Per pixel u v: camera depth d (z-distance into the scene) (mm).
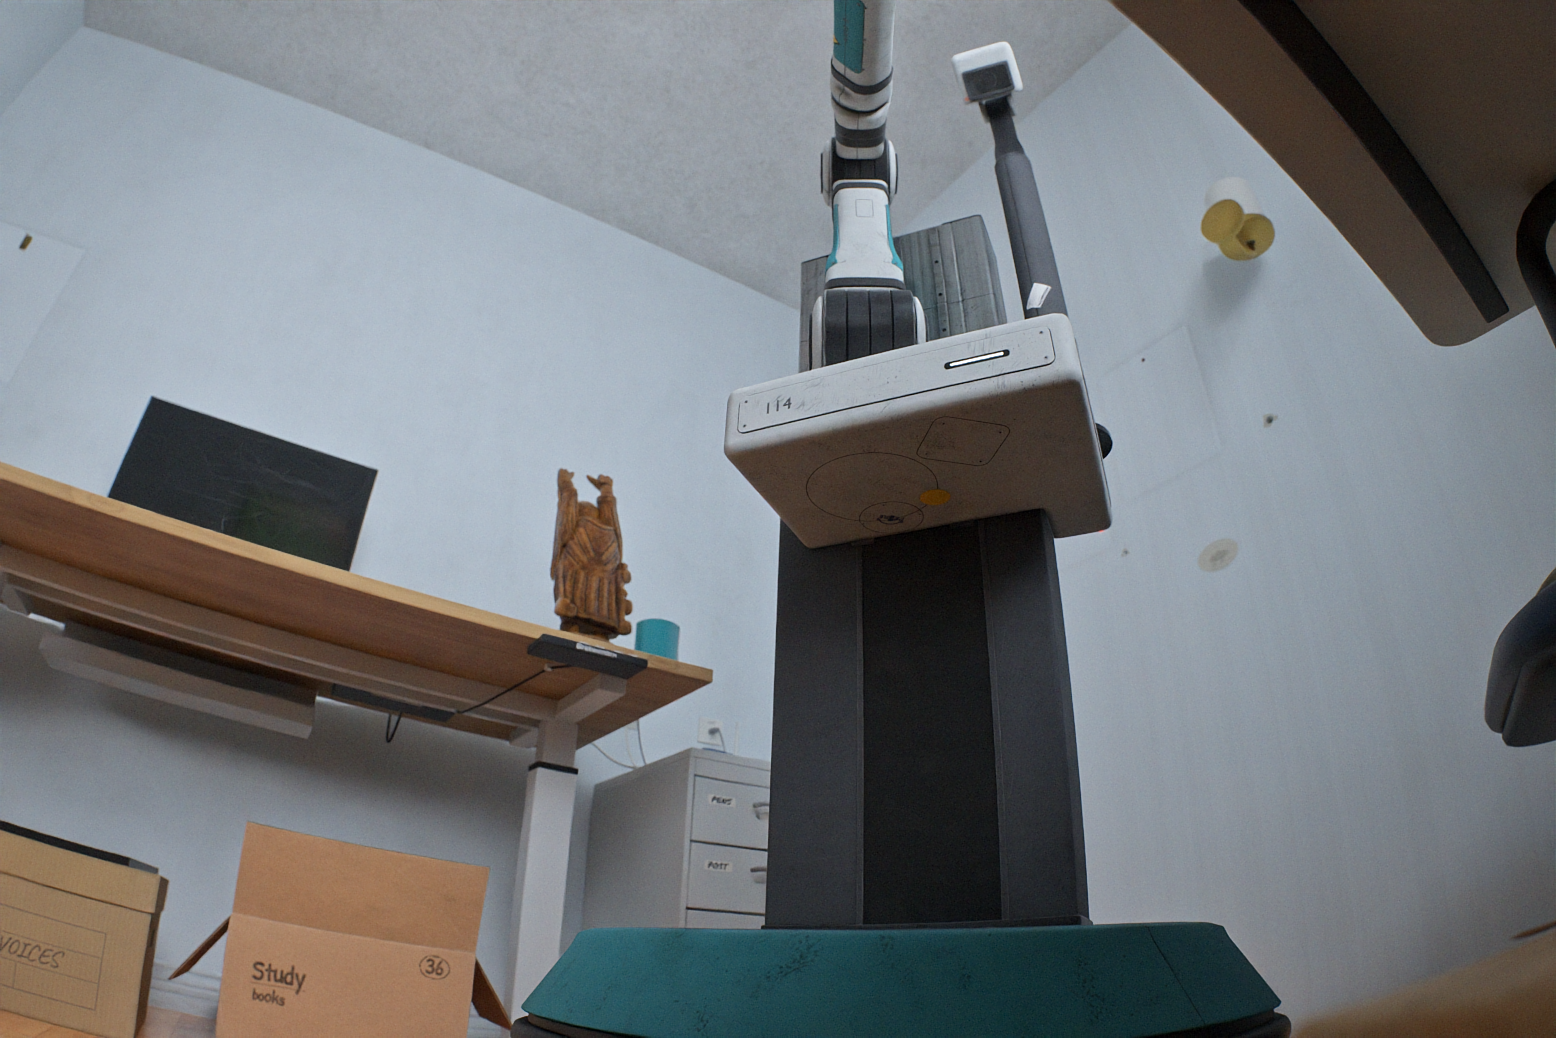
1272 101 468
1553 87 405
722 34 2178
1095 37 2110
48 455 1558
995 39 2150
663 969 474
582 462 2391
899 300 872
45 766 1346
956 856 733
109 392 1691
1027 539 849
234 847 1518
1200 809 1340
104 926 940
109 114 1896
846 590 908
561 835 1521
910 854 750
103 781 1409
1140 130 1931
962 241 1082
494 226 2541
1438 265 567
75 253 1732
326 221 2204
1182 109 1820
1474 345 1117
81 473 1594
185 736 1546
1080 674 1665
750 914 1697
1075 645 1699
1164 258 1769
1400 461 1198
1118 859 1446
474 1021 1635
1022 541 850
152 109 1985
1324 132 481
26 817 1284
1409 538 1155
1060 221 2113
